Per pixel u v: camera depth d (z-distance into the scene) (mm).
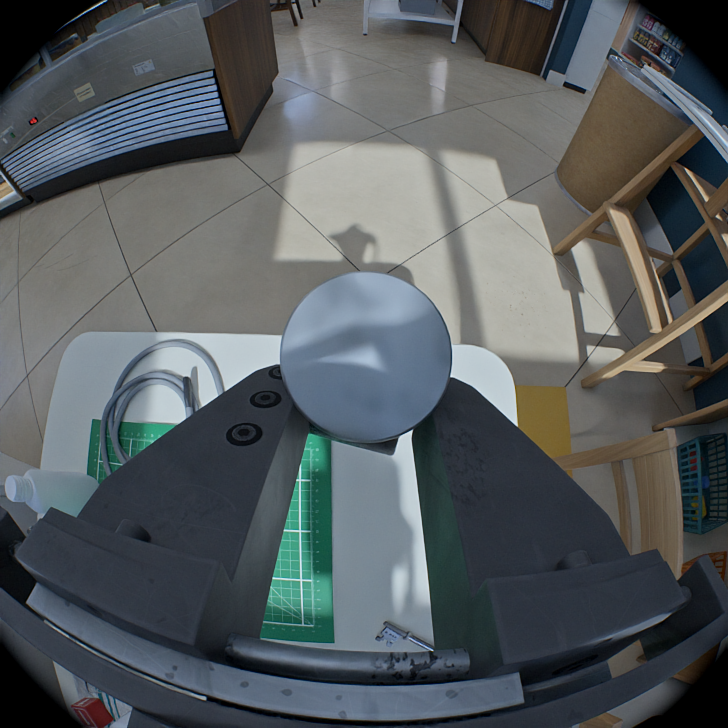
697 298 860
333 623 267
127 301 953
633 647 593
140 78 732
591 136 894
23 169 911
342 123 1279
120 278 985
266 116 1312
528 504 58
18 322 926
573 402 873
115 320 929
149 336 365
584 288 1009
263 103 1325
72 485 248
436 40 1855
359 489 317
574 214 1137
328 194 1106
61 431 319
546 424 846
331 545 295
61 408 329
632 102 640
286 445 78
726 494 629
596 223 841
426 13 1668
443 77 1528
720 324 747
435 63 1621
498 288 990
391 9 1700
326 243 1028
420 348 78
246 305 949
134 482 54
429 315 79
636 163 814
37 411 811
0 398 814
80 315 935
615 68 611
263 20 936
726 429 686
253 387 90
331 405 76
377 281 79
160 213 1087
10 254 1066
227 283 974
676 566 214
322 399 76
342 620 271
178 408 337
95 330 916
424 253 1024
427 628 269
